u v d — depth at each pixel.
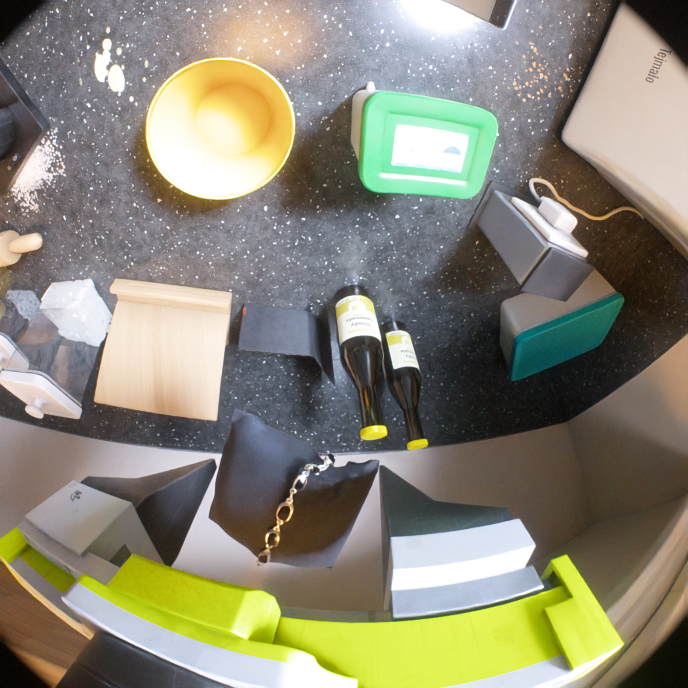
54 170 0.197
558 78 0.162
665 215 0.120
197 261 0.362
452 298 0.469
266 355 0.564
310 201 0.311
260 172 0.229
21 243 0.224
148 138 0.167
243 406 0.497
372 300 0.461
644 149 0.116
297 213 0.323
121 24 0.103
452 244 0.374
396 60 0.179
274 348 0.405
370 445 0.498
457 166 0.183
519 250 0.265
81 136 0.181
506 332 0.495
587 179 0.264
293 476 0.104
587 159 0.201
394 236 0.361
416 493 0.088
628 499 0.371
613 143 0.146
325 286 0.427
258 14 0.133
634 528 0.269
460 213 0.332
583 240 0.357
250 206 0.307
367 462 0.118
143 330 0.380
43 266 0.301
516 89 0.187
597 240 0.354
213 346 0.413
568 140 0.199
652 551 0.121
